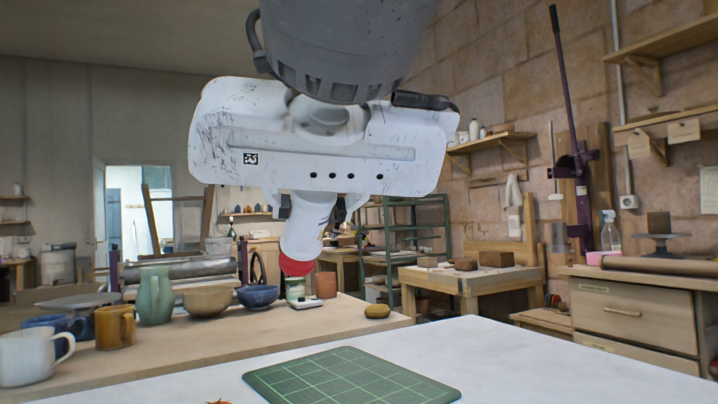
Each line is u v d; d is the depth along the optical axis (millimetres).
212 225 6098
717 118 1571
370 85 240
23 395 714
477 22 3051
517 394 549
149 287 1157
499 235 2919
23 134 5148
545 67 2527
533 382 584
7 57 5144
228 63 5795
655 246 1802
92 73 5539
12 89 5146
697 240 1837
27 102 5205
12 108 5134
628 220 2109
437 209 3567
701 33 1661
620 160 2133
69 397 623
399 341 809
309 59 223
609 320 1532
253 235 6029
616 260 1509
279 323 1097
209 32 4836
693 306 1300
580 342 1643
